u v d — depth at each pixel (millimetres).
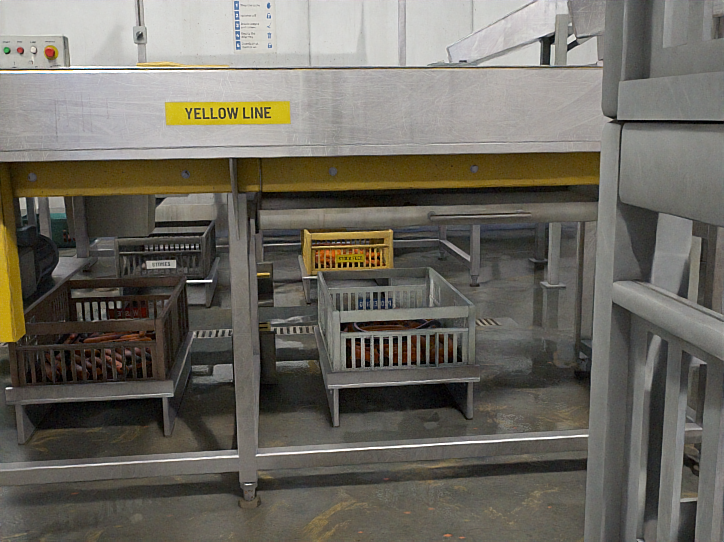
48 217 3759
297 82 1444
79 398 2132
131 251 3933
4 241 1555
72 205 2415
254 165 1654
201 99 1430
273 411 2377
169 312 2332
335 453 1794
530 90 1497
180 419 2323
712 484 265
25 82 1390
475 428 2231
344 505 1798
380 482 1909
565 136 1521
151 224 2526
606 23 309
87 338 2511
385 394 2511
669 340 290
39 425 2276
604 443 332
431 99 1479
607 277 321
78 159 1424
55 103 1402
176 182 1641
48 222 3758
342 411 2371
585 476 1928
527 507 1779
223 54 5625
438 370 2237
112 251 4574
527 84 1494
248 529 1698
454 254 4417
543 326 3292
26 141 1408
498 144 1509
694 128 252
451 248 4488
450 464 2003
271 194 2417
